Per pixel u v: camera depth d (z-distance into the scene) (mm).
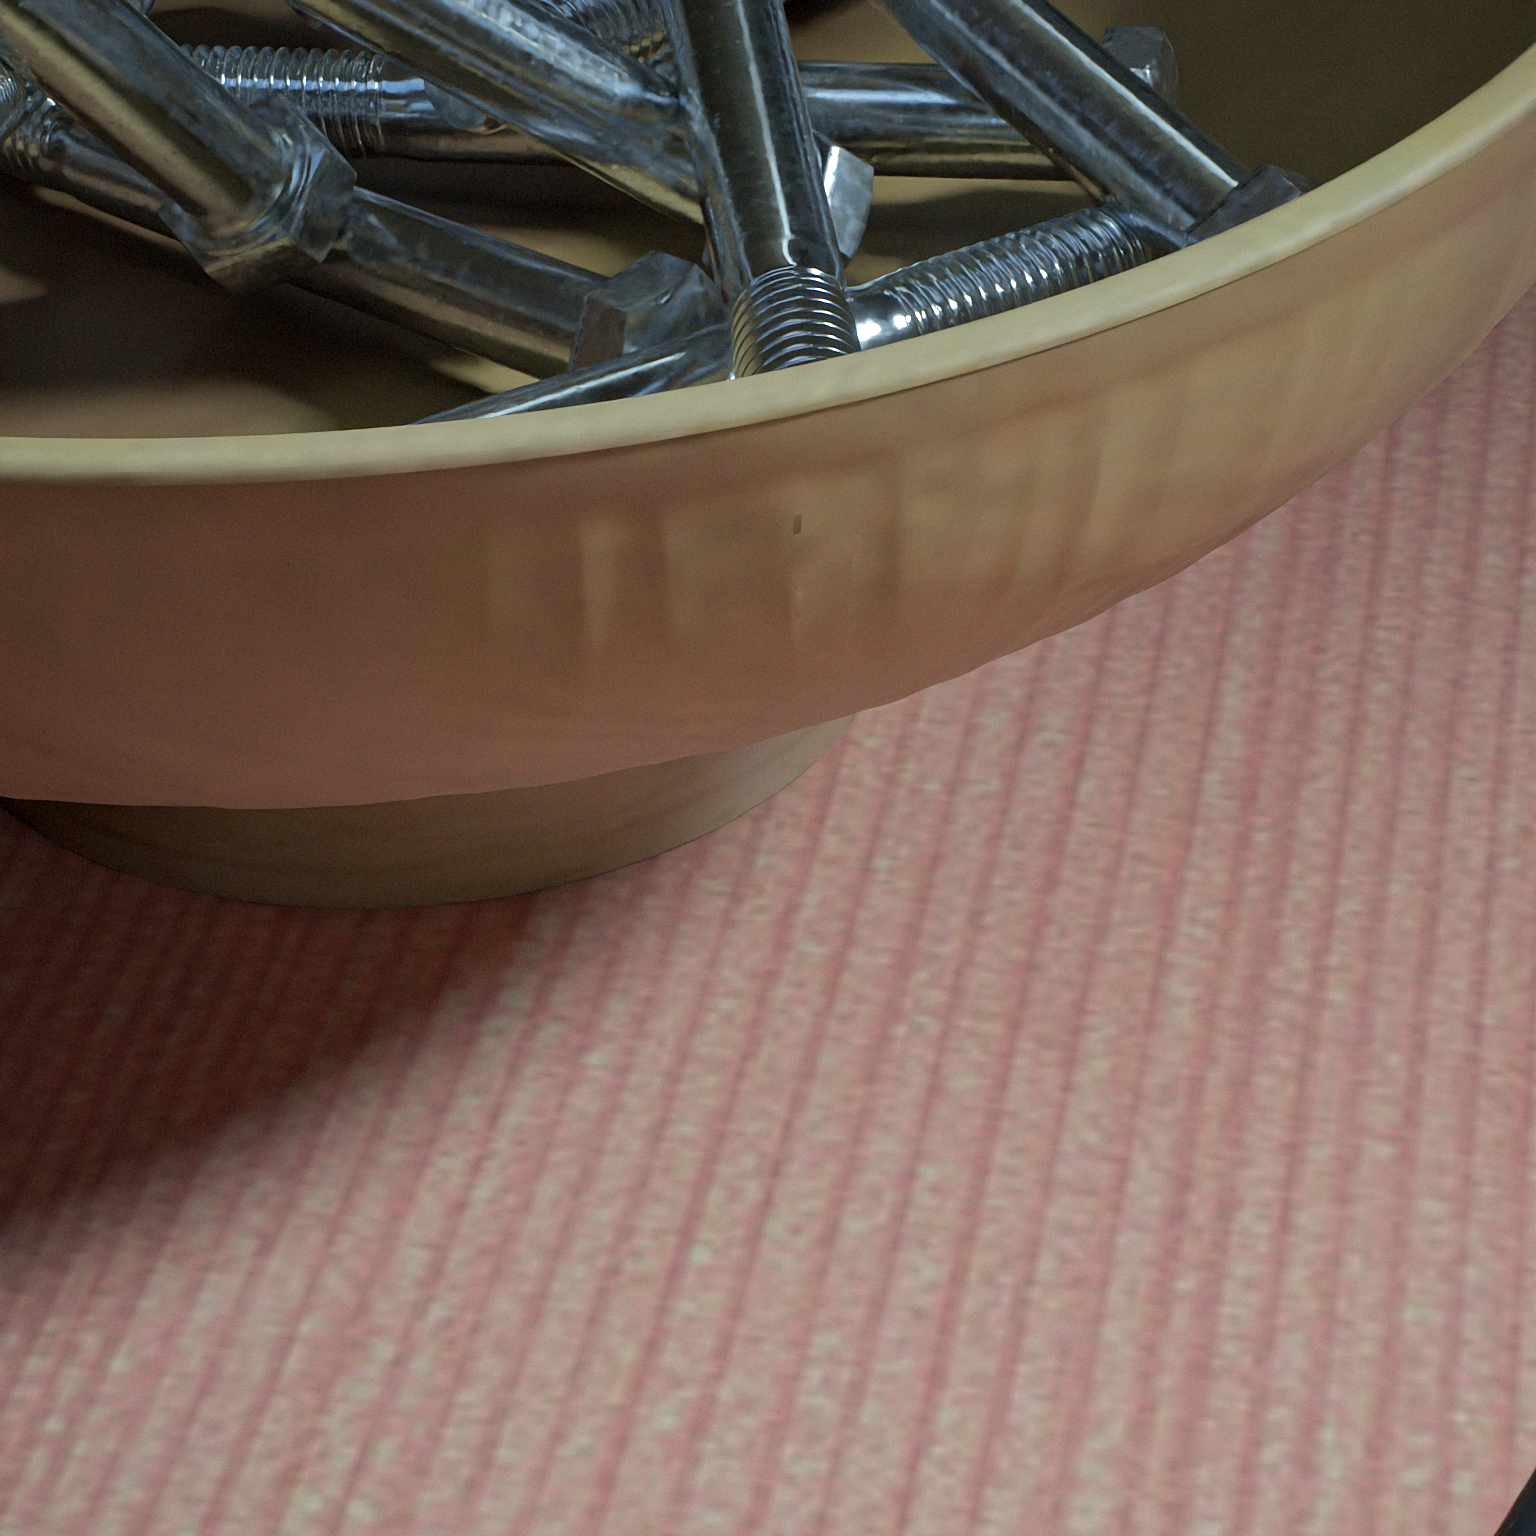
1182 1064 453
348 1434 412
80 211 485
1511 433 556
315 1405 415
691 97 426
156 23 524
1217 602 526
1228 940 471
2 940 478
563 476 344
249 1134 449
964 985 466
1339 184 373
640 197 442
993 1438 409
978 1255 430
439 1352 421
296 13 526
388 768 376
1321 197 371
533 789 474
